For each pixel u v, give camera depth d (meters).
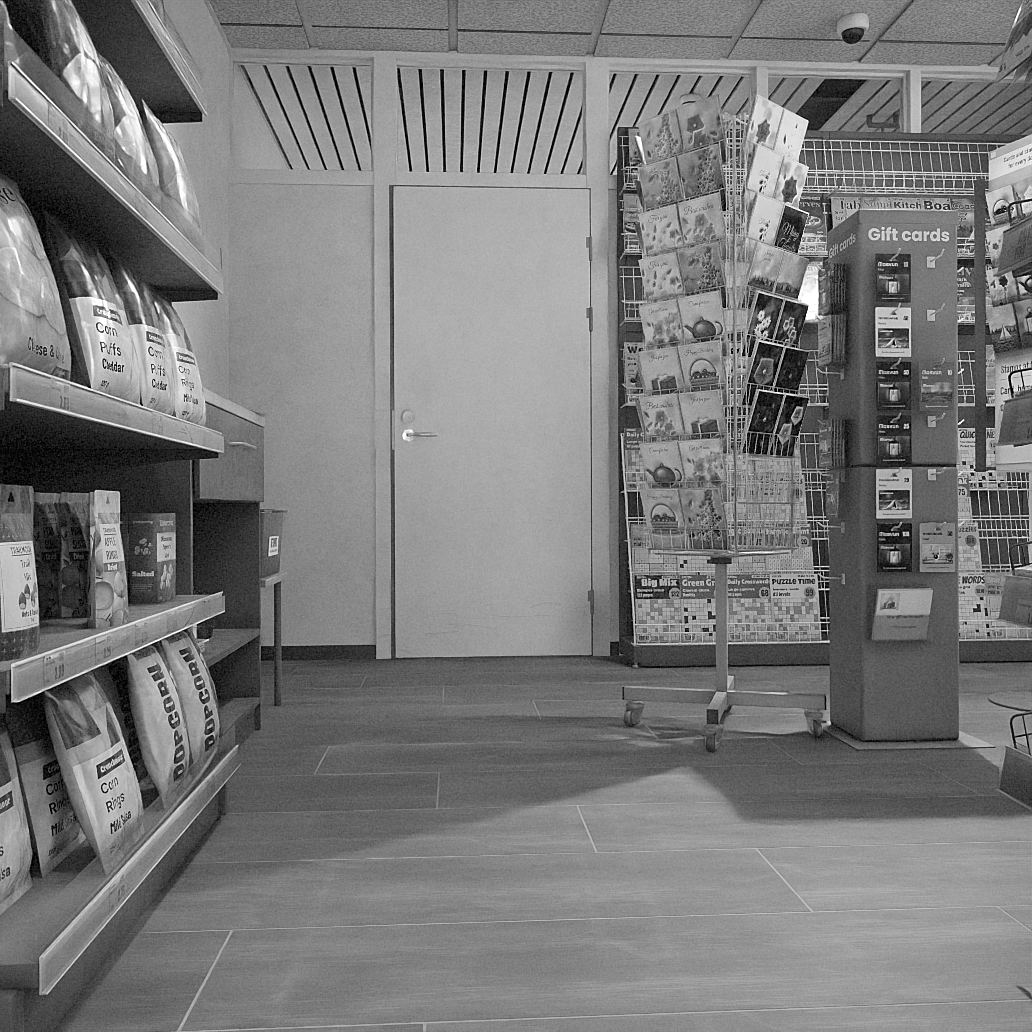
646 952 1.462
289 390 4.365
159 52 1.823
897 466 2.759
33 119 1.160
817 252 4.390
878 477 2.716
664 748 2.713
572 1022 1.263
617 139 4.428
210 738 1.935
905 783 2.356
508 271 4.398
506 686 3.682
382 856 1.874
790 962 1.427
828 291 2.829
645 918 1.584
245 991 1.349
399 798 2.252
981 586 4.261
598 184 4.440
